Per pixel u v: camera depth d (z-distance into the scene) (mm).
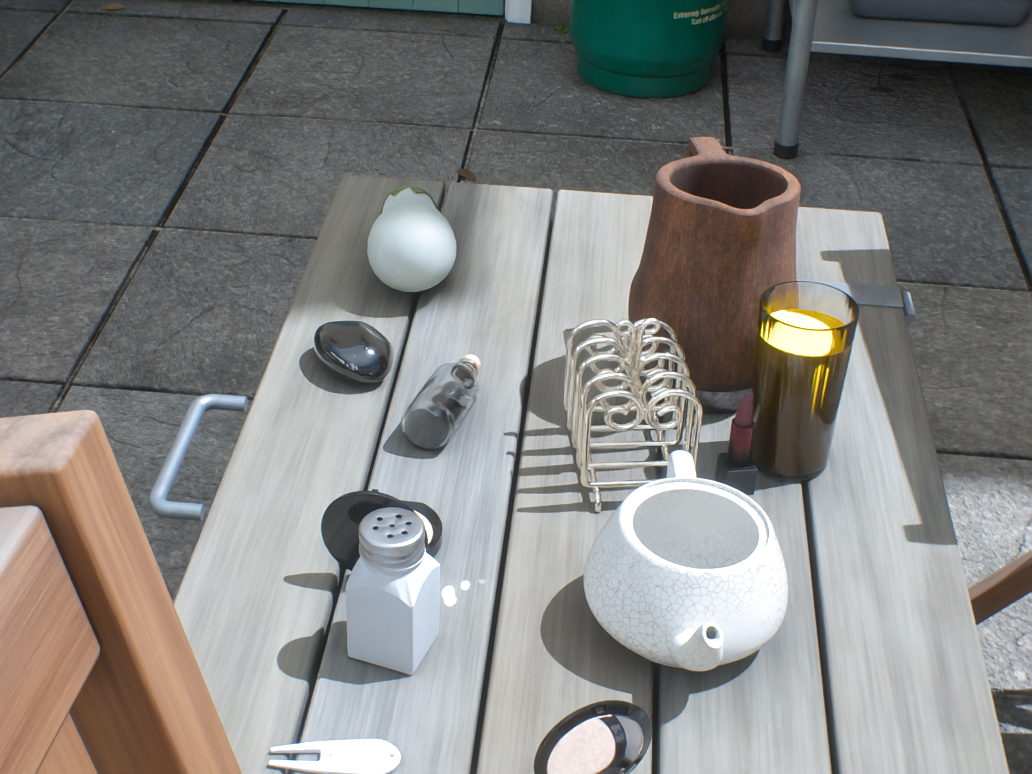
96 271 2505
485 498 1156
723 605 973
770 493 1173
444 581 1078
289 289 2478
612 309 1386
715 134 3016
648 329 1136
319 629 1035
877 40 2842
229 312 2415
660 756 954
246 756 940
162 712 597
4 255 2538
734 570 972
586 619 1051
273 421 1227
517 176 2835
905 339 1362
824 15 2938
